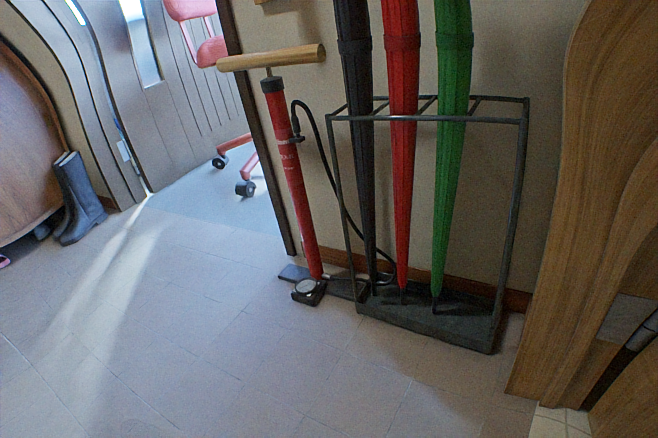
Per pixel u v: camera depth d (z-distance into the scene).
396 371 0.671
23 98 1.273
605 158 0.301
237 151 1.957
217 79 1.855
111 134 1.407
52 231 1.539
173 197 1.566
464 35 0.384
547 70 0.450
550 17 0.409
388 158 0.691
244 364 0.746
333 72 0.648
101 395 0.715
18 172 1.297
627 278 0.351
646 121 0.273
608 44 0.258
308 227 0.798
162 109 1.582
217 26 1.788
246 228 1.225
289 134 0.676
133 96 1.433
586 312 0.396
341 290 0.861
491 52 0.488
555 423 0.503
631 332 0.385
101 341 0.869
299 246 1.012
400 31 0.419
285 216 0.960
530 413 0.534
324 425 0.607
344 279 0.850
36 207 1.393
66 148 1.460
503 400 0.575
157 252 1.193
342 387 0.663
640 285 0.349
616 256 0.336
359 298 0.805
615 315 0.383
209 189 1.572
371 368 0.686
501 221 0.641
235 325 0.845
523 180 0.577
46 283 1.155
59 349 0.854
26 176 1.326
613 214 0.325
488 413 0.563
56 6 1.108
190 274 1.053
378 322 0.777
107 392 0.723
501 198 0.617
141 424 0.648
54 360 0.820
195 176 1.740
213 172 1.744
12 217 1.306
